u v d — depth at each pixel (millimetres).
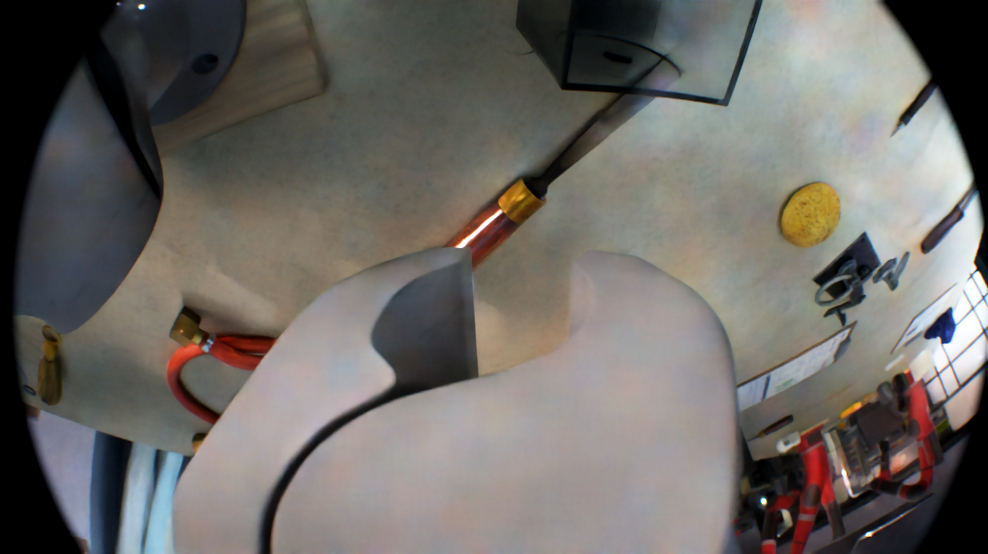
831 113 251
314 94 183
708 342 64
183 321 287
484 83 215
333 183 248
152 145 106
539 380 58
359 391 56
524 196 261
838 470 5693
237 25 133
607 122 240
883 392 1452
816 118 255
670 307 76
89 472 1150
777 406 987
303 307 333
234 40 138
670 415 50
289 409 52
